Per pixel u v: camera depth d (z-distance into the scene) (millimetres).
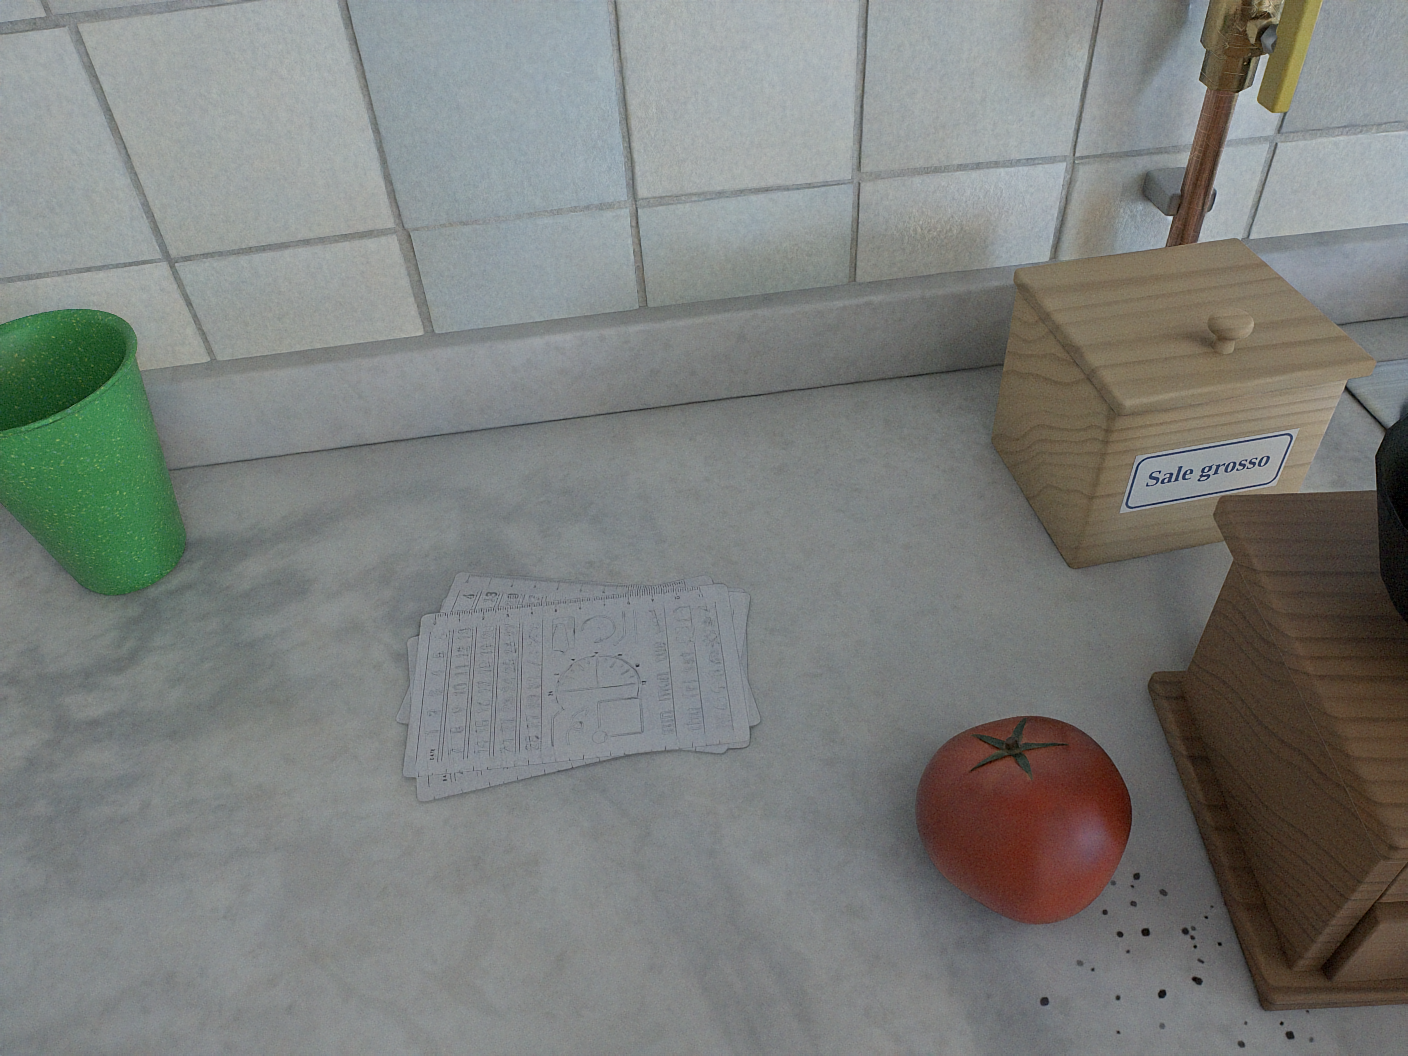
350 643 437
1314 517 325
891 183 490
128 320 482
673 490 496
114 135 427
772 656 422
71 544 431
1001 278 521
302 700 417
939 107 468
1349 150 511
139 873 365
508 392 520
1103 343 403
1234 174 511
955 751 331
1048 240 523
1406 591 267
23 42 396
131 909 355
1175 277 435
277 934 347
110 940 347
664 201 483
